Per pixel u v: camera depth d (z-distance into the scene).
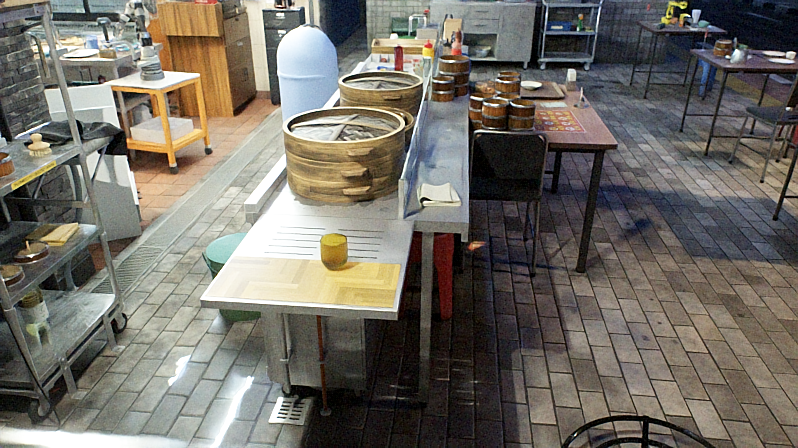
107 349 2.661
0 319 2.531
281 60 4.332
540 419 2.275
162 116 4.366
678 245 3.535
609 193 4.240
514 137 2.832
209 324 2.829
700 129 5.603
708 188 4.320
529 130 2.890
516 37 7.791
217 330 2.785
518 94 3.093
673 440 2.182
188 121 4.773
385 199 2.072
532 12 7.631
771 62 4.714
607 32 8.240
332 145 1.953
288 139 2.049
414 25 8.082
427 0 8.306
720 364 2.564
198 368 2.544
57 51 2.198
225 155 4.976
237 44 5.963
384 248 1.751
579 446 2.154
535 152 2.884
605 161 4.832
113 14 6.291
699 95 6.705
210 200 4.137
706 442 2.010
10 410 2.325
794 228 3.736
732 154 4.739
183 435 2.206
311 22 8.136
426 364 2.216
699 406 2.338
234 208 4.021
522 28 7.733
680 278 3.197
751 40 10.113
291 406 2.330
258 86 6.584
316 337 2.205
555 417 2.287
